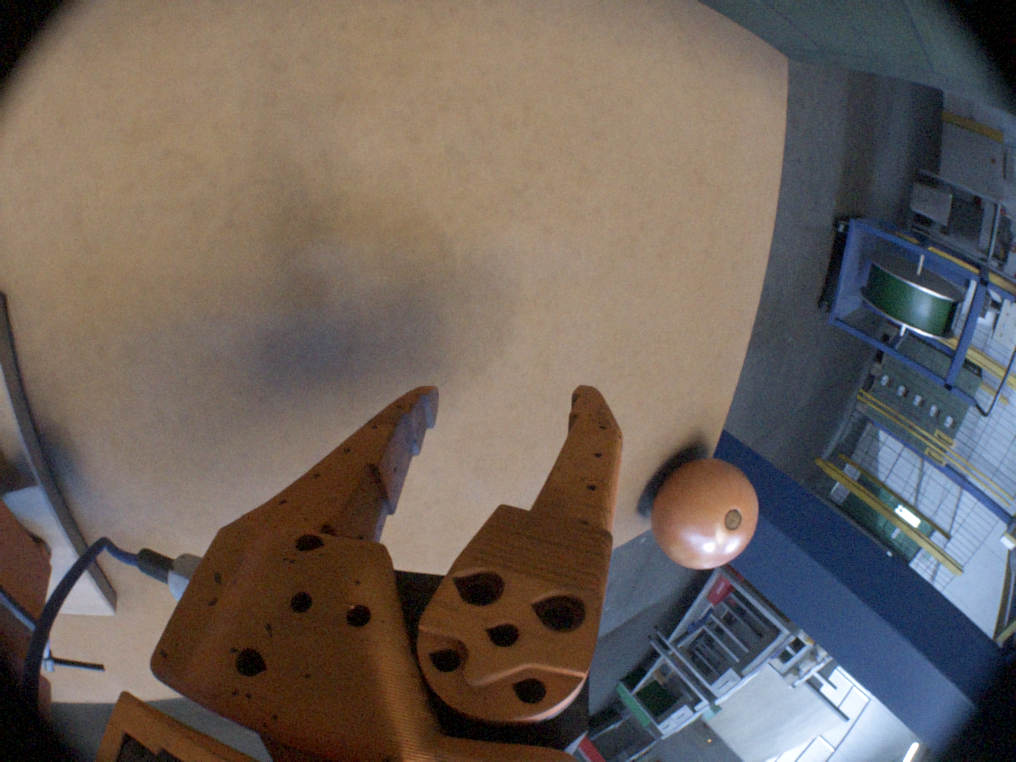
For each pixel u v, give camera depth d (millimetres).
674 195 193
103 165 77
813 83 1071
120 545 127
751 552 393
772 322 1559
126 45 62
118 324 101
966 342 1037
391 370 164
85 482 110
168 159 90
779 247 1353
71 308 88
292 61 95
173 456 130
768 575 372
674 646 2791
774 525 365
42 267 76
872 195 1742
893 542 4624
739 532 257
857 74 1208
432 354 170
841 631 282
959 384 2367
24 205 63
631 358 231
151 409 119
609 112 155
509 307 177
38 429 91
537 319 187
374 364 159
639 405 256
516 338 187
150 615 148
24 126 50
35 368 85
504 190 152
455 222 149
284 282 128
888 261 1481
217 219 107
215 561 56
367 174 126
